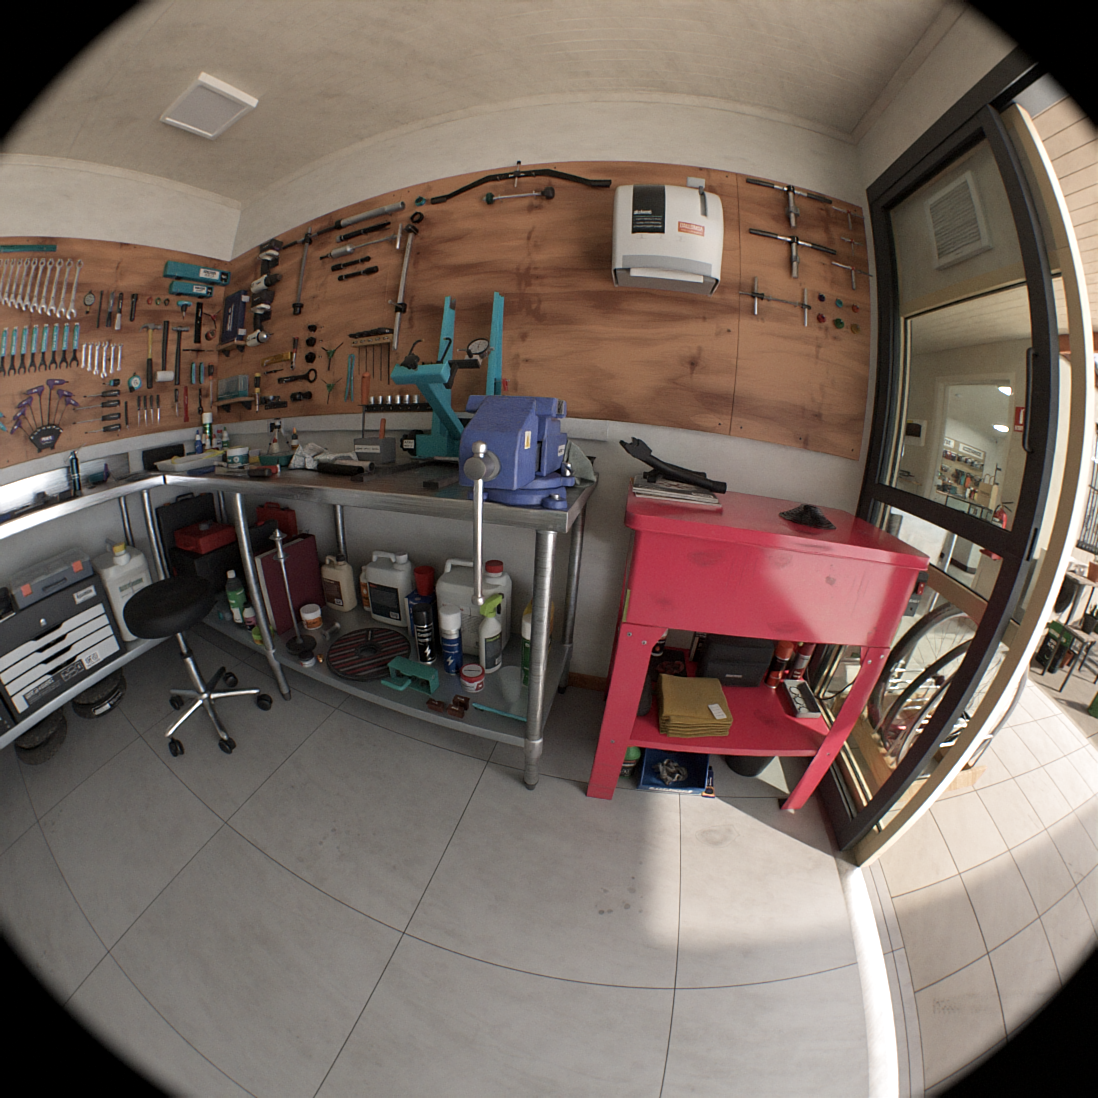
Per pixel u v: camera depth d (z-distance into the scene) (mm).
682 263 783
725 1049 204
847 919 431
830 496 1048
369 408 1278
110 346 744
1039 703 837
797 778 952
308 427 1351
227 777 746
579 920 580
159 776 619
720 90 587
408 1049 213
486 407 579
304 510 1517
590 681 1435
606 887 668
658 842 795
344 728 1091
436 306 1117
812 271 826
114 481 832
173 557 1234
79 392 658
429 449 1158
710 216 687
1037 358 258
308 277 1160
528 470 589
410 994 347
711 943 485
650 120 755
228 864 491
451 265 1061
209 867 453
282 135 691
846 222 721
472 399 600
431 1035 260
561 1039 282
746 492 1114
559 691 1408
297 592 1253
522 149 881
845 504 1042
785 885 595
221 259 1156
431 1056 209
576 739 1185
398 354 1196
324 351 1248
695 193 678
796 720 898
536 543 725
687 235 725
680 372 1036
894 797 551
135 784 538
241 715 1004
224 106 362
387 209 982
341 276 1114
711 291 920
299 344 1261
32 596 414
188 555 1209
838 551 629
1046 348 227
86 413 722
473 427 543
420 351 1177
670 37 392
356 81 532
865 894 478
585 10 323
